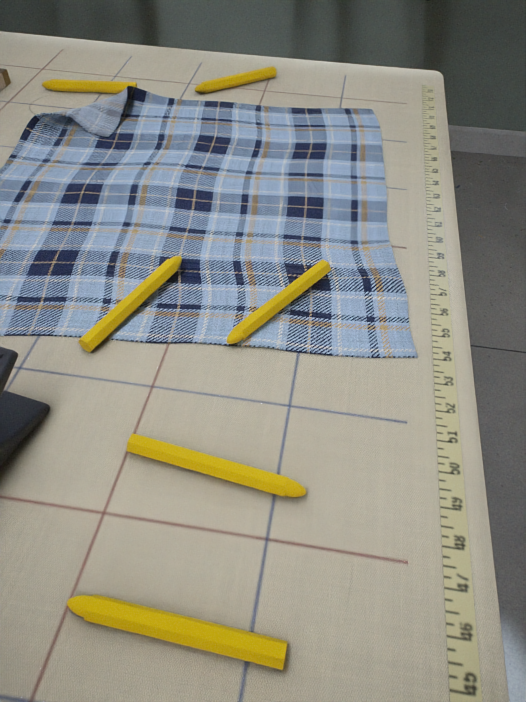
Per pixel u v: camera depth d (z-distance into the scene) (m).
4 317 0.471
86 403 0.416
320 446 0.396
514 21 2.091
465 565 0.342
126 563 0.339
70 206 0.579
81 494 0.368
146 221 0.566
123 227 0.558
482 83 2.255
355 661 0.307
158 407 0.415
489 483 1.380
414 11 2.116
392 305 0.491
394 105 0.750
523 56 2.167
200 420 0.408
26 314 0.474
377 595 0.330
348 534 0.354
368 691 0.297
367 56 2.248
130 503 0.364
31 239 0.542
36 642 0.310
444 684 0.301
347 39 2.216
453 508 0.367
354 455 0.392
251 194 0.602
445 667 0.306
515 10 2.067
